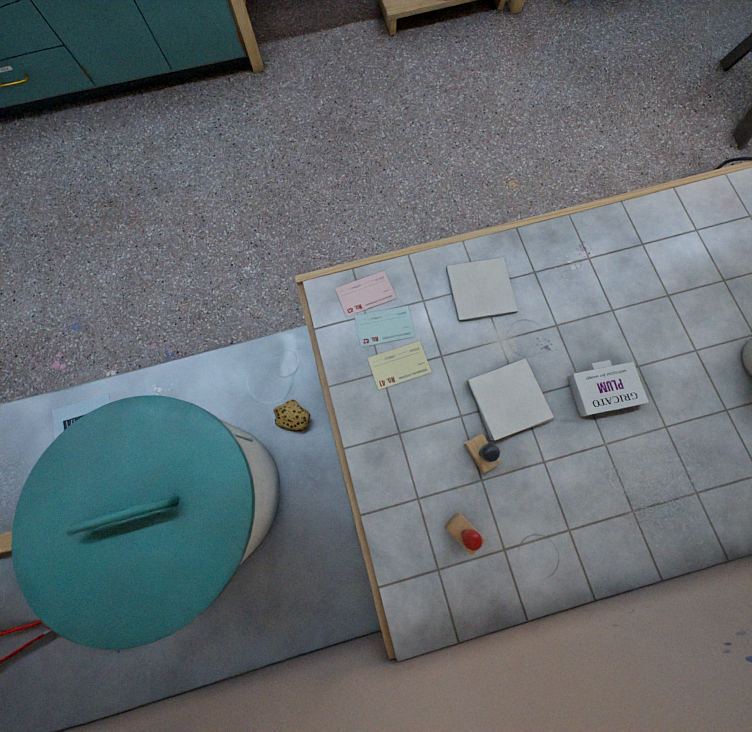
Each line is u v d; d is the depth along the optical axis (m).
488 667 0.432
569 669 0.393
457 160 1.742
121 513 0.394
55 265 1.636
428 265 0.626
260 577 0.608
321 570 0.609
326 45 1.914
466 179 1.717
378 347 0.593
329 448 0.655
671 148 1.743
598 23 1.926
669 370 0.579
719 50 1.876
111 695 0.572
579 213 0.646
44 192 1.724
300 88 1.851
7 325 1.572
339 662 0.535
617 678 0.364
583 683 0.369
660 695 0.332
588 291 0.612
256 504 0.478
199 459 0.443
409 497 0.540
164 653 0.584
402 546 0.524
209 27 1.651
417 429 0.562
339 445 0.566
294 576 0.608
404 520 0.532
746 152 1.733
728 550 0.519
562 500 0.536
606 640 0.423
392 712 0.403
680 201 0.649
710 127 1.768
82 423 0.454
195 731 0.471
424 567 0.518
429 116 1.803
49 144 1.786
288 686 0.511
